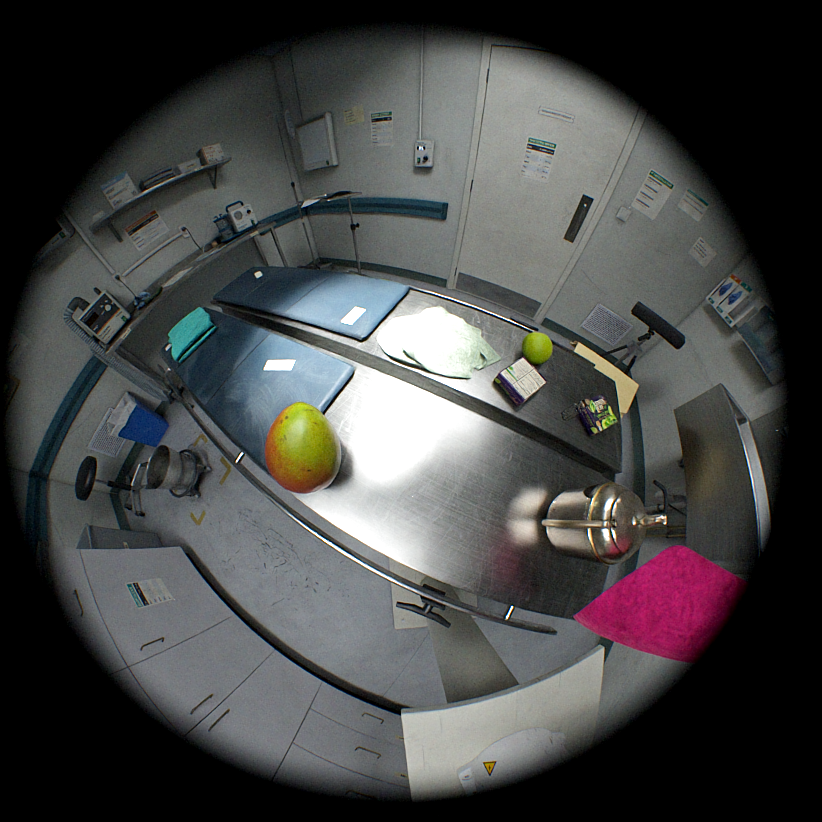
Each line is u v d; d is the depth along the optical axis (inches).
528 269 52.65
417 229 59.25
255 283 21.85
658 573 2.85
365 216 61.32
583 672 3.64
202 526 35.50
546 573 8.13
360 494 10.90
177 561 24.83
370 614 29.25
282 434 7.21
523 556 8.81
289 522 37.91
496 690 5.76
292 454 7.18
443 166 36.25
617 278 35.79
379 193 51.04
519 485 10.77
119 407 33.20
